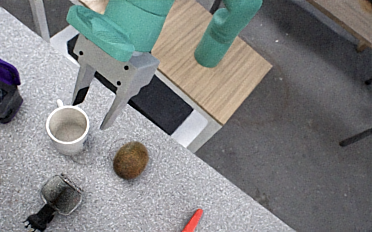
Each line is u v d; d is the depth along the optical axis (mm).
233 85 1077
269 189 1785
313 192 1851
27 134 685
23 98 713
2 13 781
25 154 668
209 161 1756
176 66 1047
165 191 715
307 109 2080
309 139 1990
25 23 1791
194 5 1173
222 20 888
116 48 344
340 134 2071
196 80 1046
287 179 1839
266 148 1883
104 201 673
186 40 1100
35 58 758
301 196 1820
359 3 1460
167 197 711
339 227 1806
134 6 365
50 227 627
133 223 671
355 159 2024
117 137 735
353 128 2121
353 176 1969
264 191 1772
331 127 2074
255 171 1806
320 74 2234
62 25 1848
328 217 1813
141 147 680
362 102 2236
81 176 681
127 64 396
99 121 739
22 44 763
